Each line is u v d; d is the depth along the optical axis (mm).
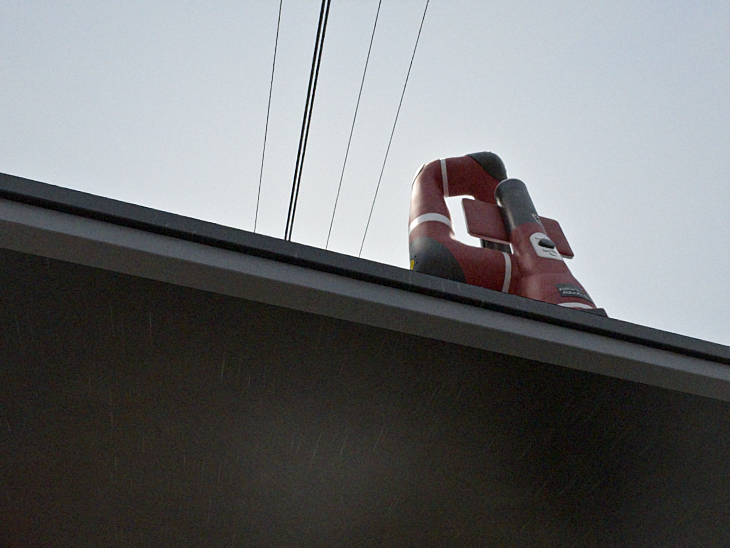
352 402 777
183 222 593
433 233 1060
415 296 637
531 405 791
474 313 647
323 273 616
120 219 568
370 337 692
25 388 739
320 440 835
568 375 749
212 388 749
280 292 590
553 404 791
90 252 549
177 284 627
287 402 773
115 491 917
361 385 753
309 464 878
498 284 1010
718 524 1047
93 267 608
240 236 605
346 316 616
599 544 1092
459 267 994
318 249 633
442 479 918
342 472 896
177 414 785
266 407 779
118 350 695
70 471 874
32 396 750
